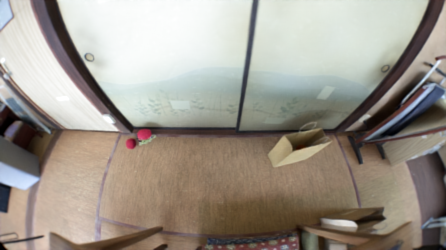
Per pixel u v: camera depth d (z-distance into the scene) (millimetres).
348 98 803
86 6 272
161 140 1079
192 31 484
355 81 670
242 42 541
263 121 1022
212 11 411
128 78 671
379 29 366
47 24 231
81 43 425
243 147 1069
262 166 966
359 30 400
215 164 968
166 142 1069
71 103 740
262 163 982
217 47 560
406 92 692
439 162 821
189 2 368
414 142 710
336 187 832
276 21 423
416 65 469
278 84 717
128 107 888
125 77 663
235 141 1103
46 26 236
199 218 699
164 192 801
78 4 247
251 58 581
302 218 693
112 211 643
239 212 738
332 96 791
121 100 821
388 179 819
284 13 389
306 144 979
